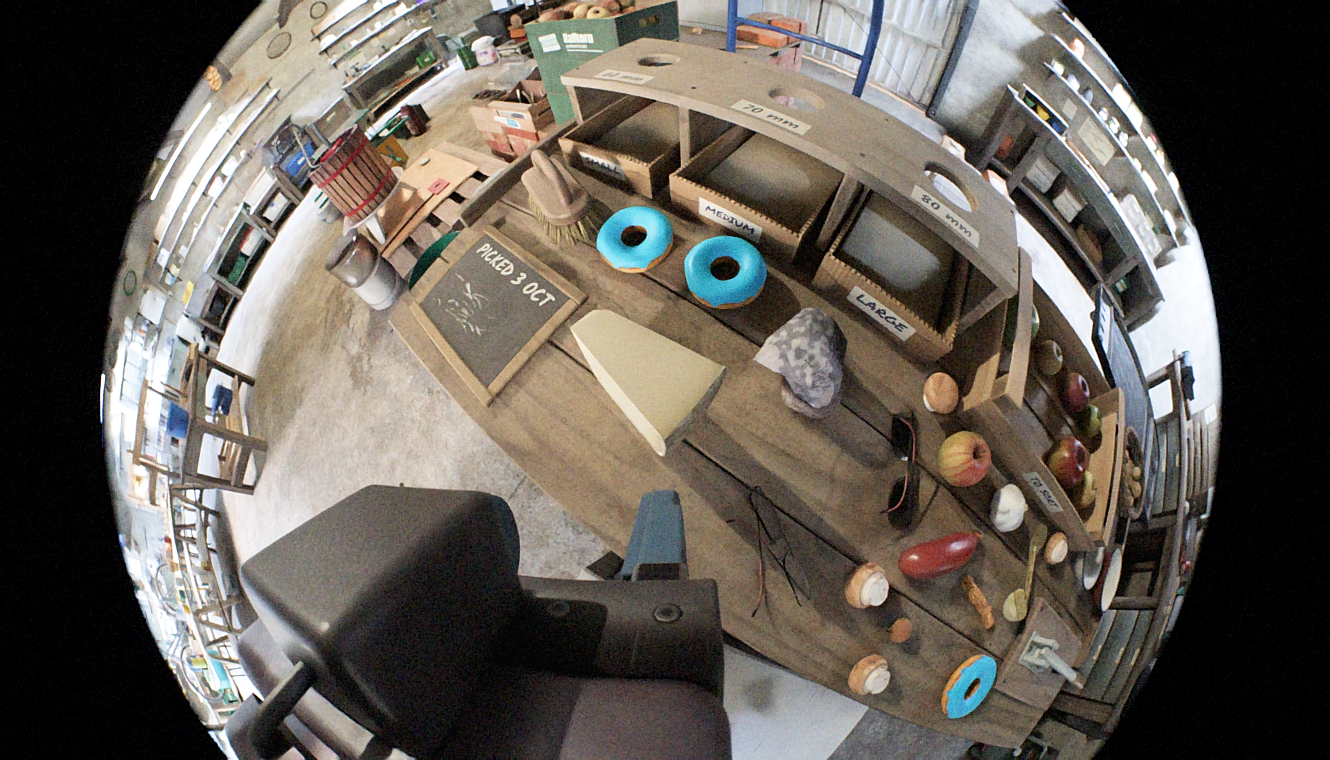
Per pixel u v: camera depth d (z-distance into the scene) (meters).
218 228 1.250
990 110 1.176
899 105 1.751
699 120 0.368
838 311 0.388
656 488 0.349
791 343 0.323
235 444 1.047
